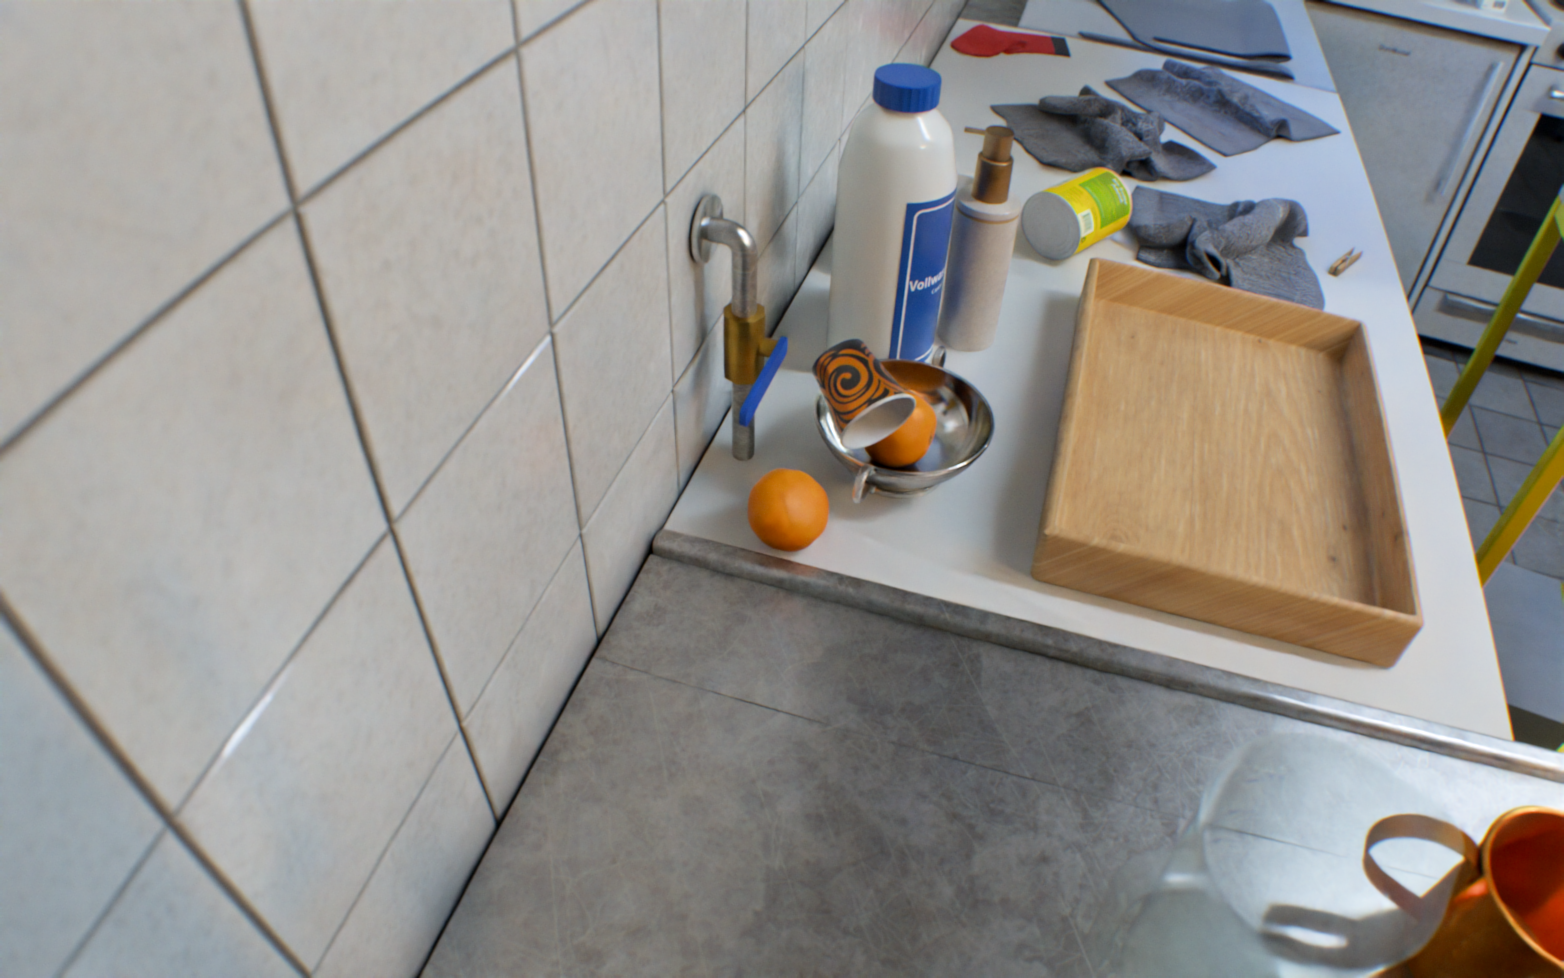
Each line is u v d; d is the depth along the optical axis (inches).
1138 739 25.43
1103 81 57.19
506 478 20.12
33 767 10.04
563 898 22.12
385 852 18.64
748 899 22.27
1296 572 29.23
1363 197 48.40
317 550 14.60
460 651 19.87
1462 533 31.05
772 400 34.68
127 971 12.03
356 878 17.64
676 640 27.41
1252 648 27.56
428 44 13.94
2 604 9.37
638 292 24.37
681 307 27.60
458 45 14.66
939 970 21.15
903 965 21.23
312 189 12.56
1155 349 37.05
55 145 8.65
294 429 13.44
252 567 13.21
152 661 11.64
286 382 13.04
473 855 22.58
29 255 8.70
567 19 17.63
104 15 8.73
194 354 11.25
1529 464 88.52
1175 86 55.37
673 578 28.96
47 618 9.90
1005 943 21.59
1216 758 25.02
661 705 25.92
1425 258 94.78
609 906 22.03
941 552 29.92
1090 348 36.91
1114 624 28.12
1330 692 26.48
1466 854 18.81
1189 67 55.82
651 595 28.49
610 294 22.82
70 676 10.37
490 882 22.29
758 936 21.65
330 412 14.15
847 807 23.99
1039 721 25.81
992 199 33.09
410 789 19.03
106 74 8.96
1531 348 96.22
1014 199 33.65
